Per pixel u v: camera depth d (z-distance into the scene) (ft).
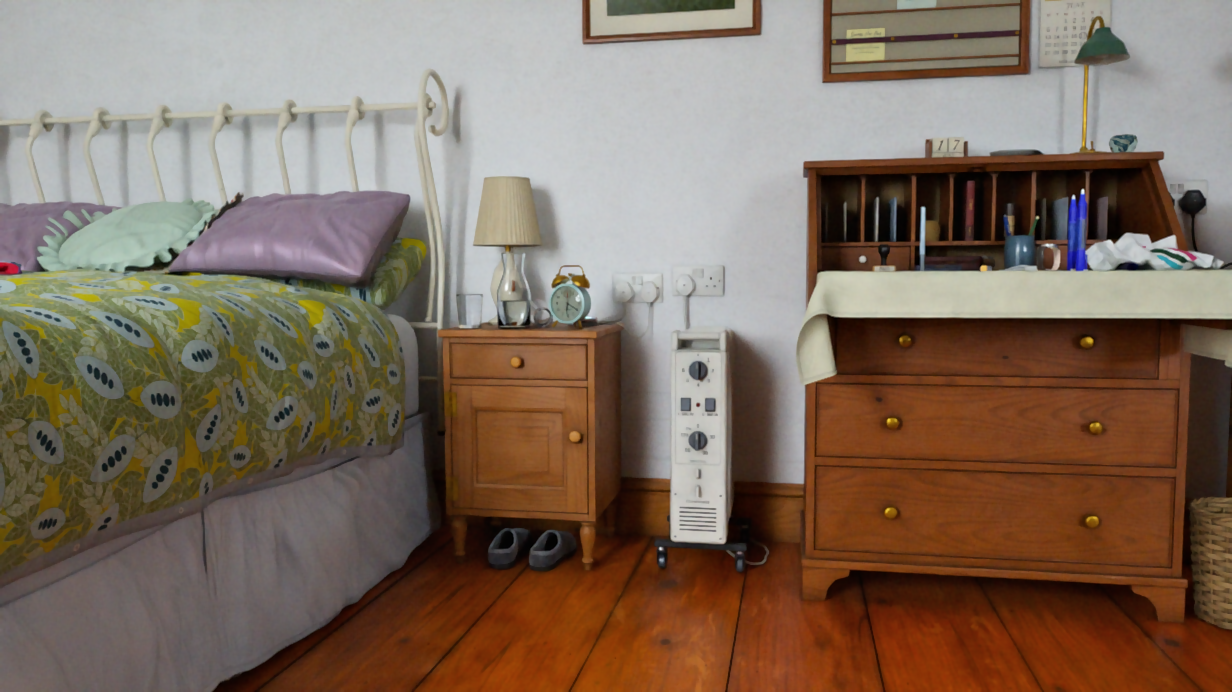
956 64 7.998
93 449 4.161
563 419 7.658
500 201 8.193
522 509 7.775
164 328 4.862
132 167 9.639
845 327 6.871
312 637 6.370
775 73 8.336
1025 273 5.650
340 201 8.108
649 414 8.794
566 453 7.664
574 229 8.796
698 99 8.483
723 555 8.178
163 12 9.438
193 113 9.006
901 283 5.779
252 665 5.619
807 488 7.008
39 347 4.031
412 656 6.048
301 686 5.617
